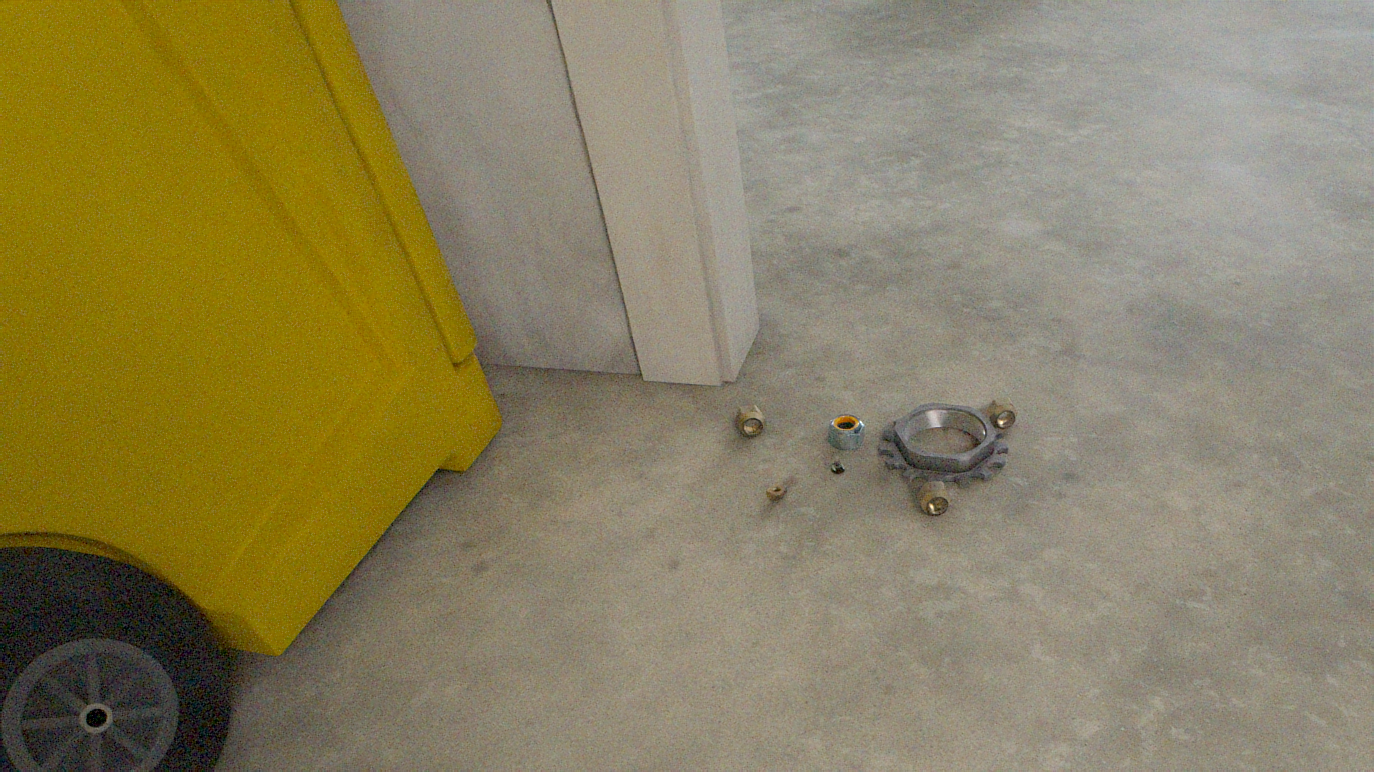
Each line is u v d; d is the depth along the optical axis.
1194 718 0.633
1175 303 1.013
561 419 0.870
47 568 0.474
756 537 0.757
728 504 0.785
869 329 0.976
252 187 0.580
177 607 0.549
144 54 0.500
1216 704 0.641
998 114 1.400
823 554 0.743
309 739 0.625
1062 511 0.777
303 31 0.569
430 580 0.727
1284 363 0.932
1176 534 0.758
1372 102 1.432
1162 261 1.079
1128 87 1.479
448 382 0.756
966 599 0.709
